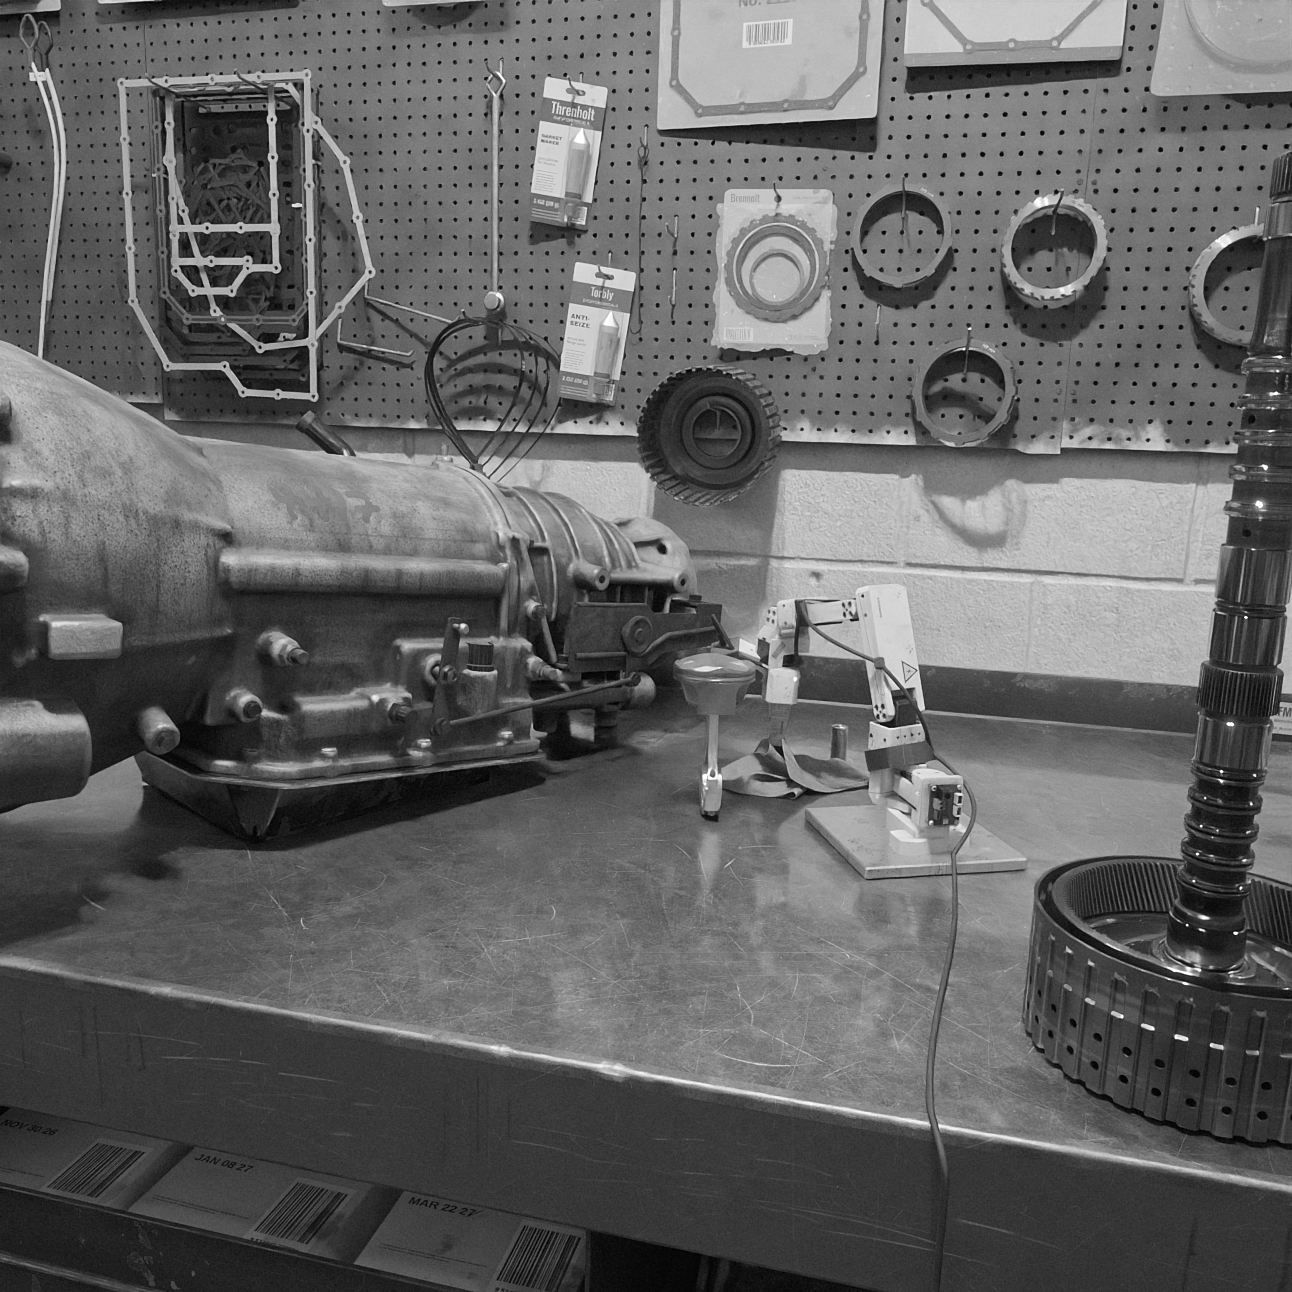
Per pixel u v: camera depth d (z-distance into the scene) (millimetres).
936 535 1704
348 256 1829
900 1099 742
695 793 1336
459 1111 804
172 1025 855
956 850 1104
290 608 1117
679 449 1747
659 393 1664
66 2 1873
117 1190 1082
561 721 1632
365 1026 813
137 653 970
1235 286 1519
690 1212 771
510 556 1318
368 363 1853
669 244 1697
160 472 1010
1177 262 1531
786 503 1754
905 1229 733
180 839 1148
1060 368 1592
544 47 1691
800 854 1158
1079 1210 701
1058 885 840
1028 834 1234
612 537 1521
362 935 951
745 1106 746
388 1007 838
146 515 973
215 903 1004
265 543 1100
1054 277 1573
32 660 883
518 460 1850
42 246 1967
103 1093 885
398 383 1852
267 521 1109
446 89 1740
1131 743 1606
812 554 1758
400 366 1840
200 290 1804
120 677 965
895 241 1617
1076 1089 760
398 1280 891
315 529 1146
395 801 1247
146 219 1908
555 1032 811
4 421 871
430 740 1231
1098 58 1497
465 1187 814
